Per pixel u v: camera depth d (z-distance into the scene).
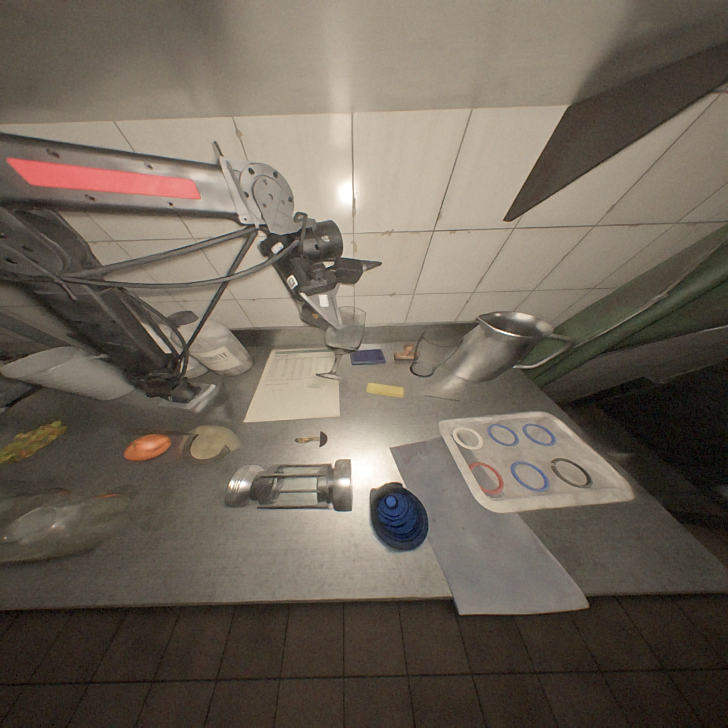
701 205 0.318
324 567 0.235
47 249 0.171
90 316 0.233
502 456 0.323
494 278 0.428
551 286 0.451
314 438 0.341
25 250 0.166
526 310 0.516
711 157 0.269
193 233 0.336
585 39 0.128
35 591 0.226
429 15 0.108
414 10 0.105
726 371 0.499
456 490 0.291
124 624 0.661
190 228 0.330
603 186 0.294
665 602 0.668
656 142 0.255
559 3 0.103
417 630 0.637
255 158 0.259
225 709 0.546
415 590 0.219
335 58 0.138
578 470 0.303
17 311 0.479
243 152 0.254
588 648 0.604
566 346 0.351
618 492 0.261
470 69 0.156
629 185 0.293
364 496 0.289
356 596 0.217
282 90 0.177
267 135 0.242
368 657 0.602
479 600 0.209
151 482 0.311
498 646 0.611
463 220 0.329
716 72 0.138
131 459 0.312
